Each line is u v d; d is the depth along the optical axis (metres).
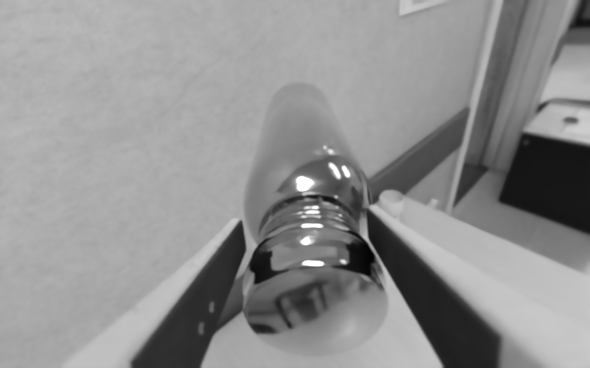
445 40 0.659
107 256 0.317
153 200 0.329
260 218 0.136
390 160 0.690
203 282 0.069
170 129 0.313
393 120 0.631
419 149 0.745
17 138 0.233
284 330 0.099
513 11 1.401
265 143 0.172
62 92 0.242
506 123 1.681
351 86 0.493
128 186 0.305
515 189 1.500
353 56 0.469
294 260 0.089
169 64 0.289
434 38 0.622
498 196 1.639
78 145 0.262
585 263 1.221
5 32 0.208
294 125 0.175
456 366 0.050
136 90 0.278
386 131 0.627
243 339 0.439
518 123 1.640
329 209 0.119
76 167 0.267
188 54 0.298
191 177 0.351
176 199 0.348
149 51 0.273
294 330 0.098
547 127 1.360
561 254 1.273
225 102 0.345
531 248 1.321
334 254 0.091
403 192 0.777
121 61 0.261
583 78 2.901
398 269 0.079
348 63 0.467
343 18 0.424
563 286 0.438
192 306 0.061
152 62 0.278
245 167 0.401
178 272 0.068
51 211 0.267
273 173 0.135
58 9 0.222
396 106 0.618
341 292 0.090
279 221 0.117
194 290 0.063
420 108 0.698
